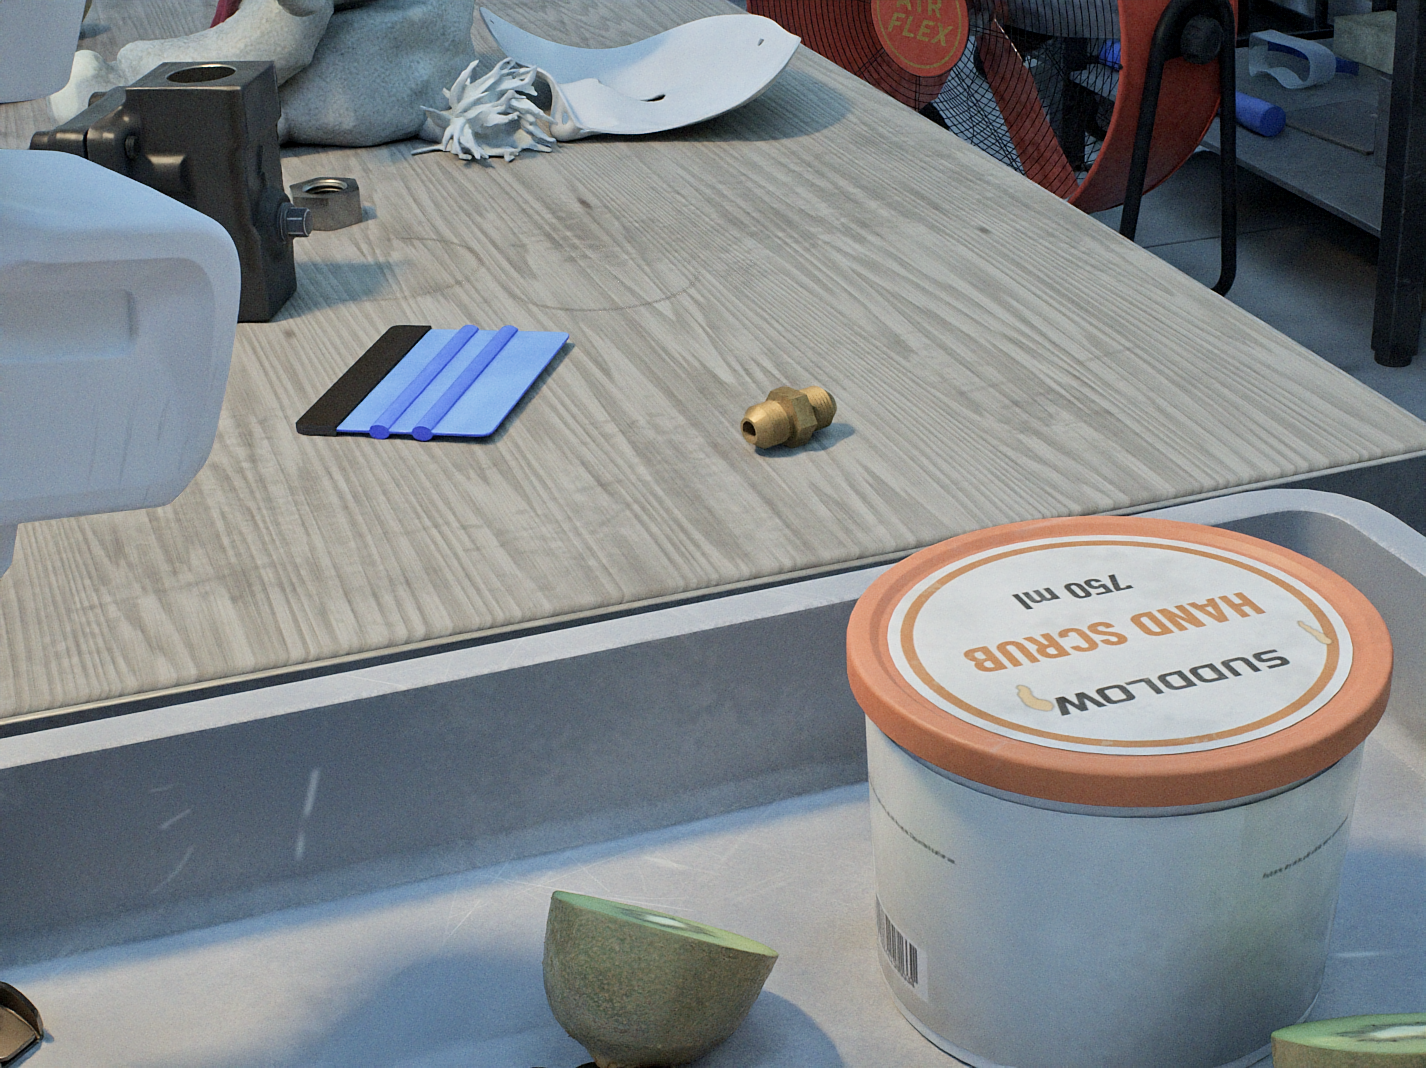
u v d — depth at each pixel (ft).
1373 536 2.081
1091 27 9.457
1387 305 9.388
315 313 3.069
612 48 4.104
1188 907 1.573
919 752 1.580
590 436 2.665
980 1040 1.676
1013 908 1.600
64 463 1.576
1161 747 1.538
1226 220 9.641
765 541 2.403
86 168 1.595
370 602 2.307
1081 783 1.514
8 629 2.276
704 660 1.984
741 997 1.648
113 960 1.852
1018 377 2.784
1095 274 3.106
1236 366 2.795
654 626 1.972
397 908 1.913
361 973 1.831
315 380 2.852
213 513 2.509
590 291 3.107
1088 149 12.406
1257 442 2.589
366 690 1.887
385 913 1.907
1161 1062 1.642
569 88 3.845
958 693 1.613
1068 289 3.056
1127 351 2.850
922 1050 1.722
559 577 2.344
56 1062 1.730
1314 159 10.307
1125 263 3.142
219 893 1.910
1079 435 2.622
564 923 1.644
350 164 3.692
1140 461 2.552
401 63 3.729
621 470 2.576
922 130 3.753
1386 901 1.868
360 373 2.830
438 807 1.952
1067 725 1.568
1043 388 2.751
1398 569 2.049
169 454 1.648
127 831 1.856
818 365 2.839
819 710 2.049
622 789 2.011
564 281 3.147
